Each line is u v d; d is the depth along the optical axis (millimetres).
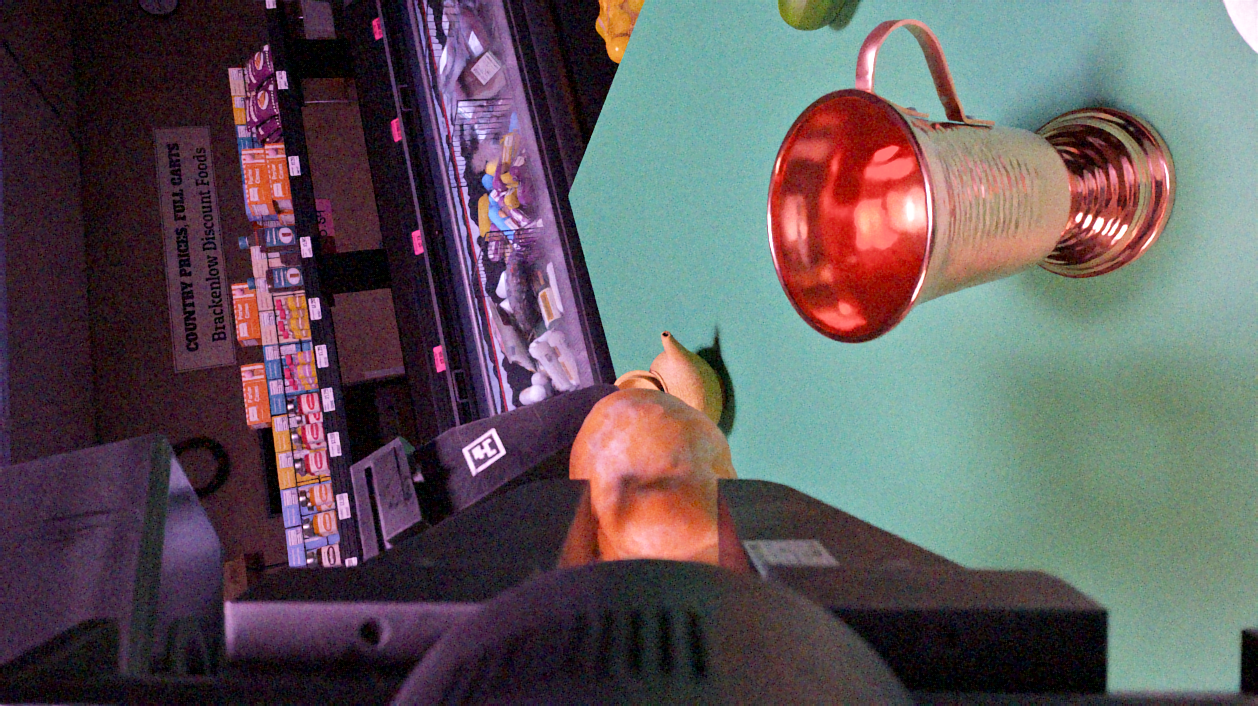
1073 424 318
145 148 6087
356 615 78
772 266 527
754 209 538
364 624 79
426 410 2517
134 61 6295
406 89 2787
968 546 387
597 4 2263
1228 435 261
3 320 4029
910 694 69
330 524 2188
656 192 701
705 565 64
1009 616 74
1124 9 272
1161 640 296
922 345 397
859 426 460
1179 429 277
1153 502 290
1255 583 260
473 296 1997
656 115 674
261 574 5353
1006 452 355
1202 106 253
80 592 127
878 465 448
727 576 62
